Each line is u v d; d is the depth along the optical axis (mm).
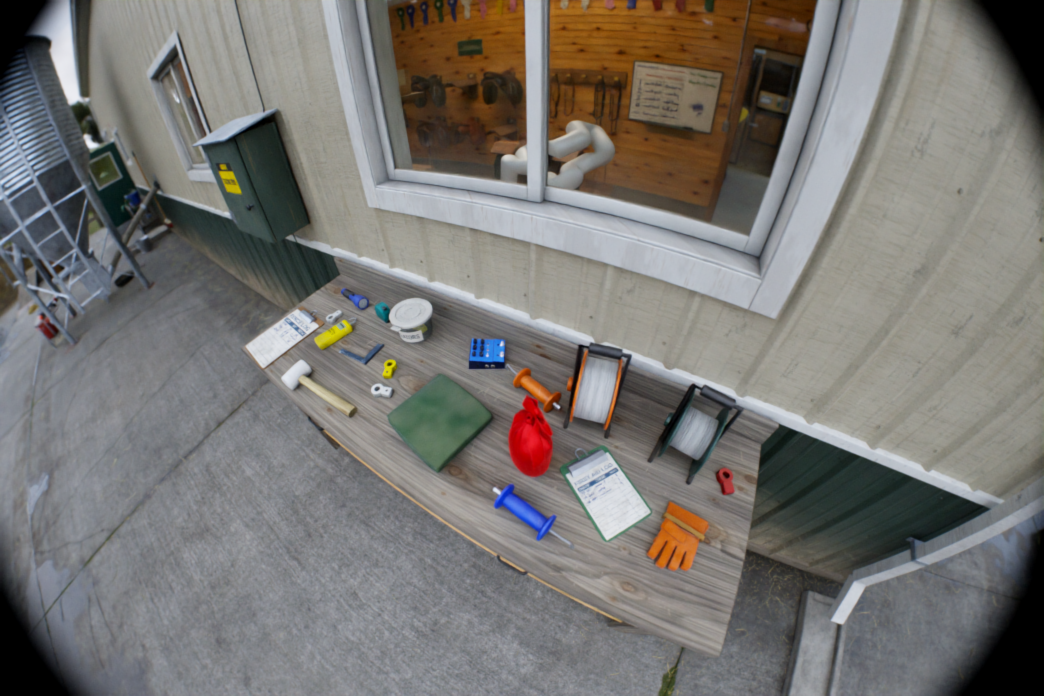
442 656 1089
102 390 2082
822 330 627
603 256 820
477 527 753
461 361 1143
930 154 319
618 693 956
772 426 797
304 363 1075
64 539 1102
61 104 1715
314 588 1257
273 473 1679
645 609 596
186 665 866
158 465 1632
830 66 368
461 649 1113
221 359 2360
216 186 2046
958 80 224
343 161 1123
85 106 49315
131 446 1708
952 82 233
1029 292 268
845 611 889
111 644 794
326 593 1247
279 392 2115
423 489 823
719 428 705
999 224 279
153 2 1000
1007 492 428
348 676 994
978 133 242
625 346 997
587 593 633
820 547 1054
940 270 388
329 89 924
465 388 1060
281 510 1525
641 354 983
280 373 1118
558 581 656
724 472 799
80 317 3047
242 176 1146
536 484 830
